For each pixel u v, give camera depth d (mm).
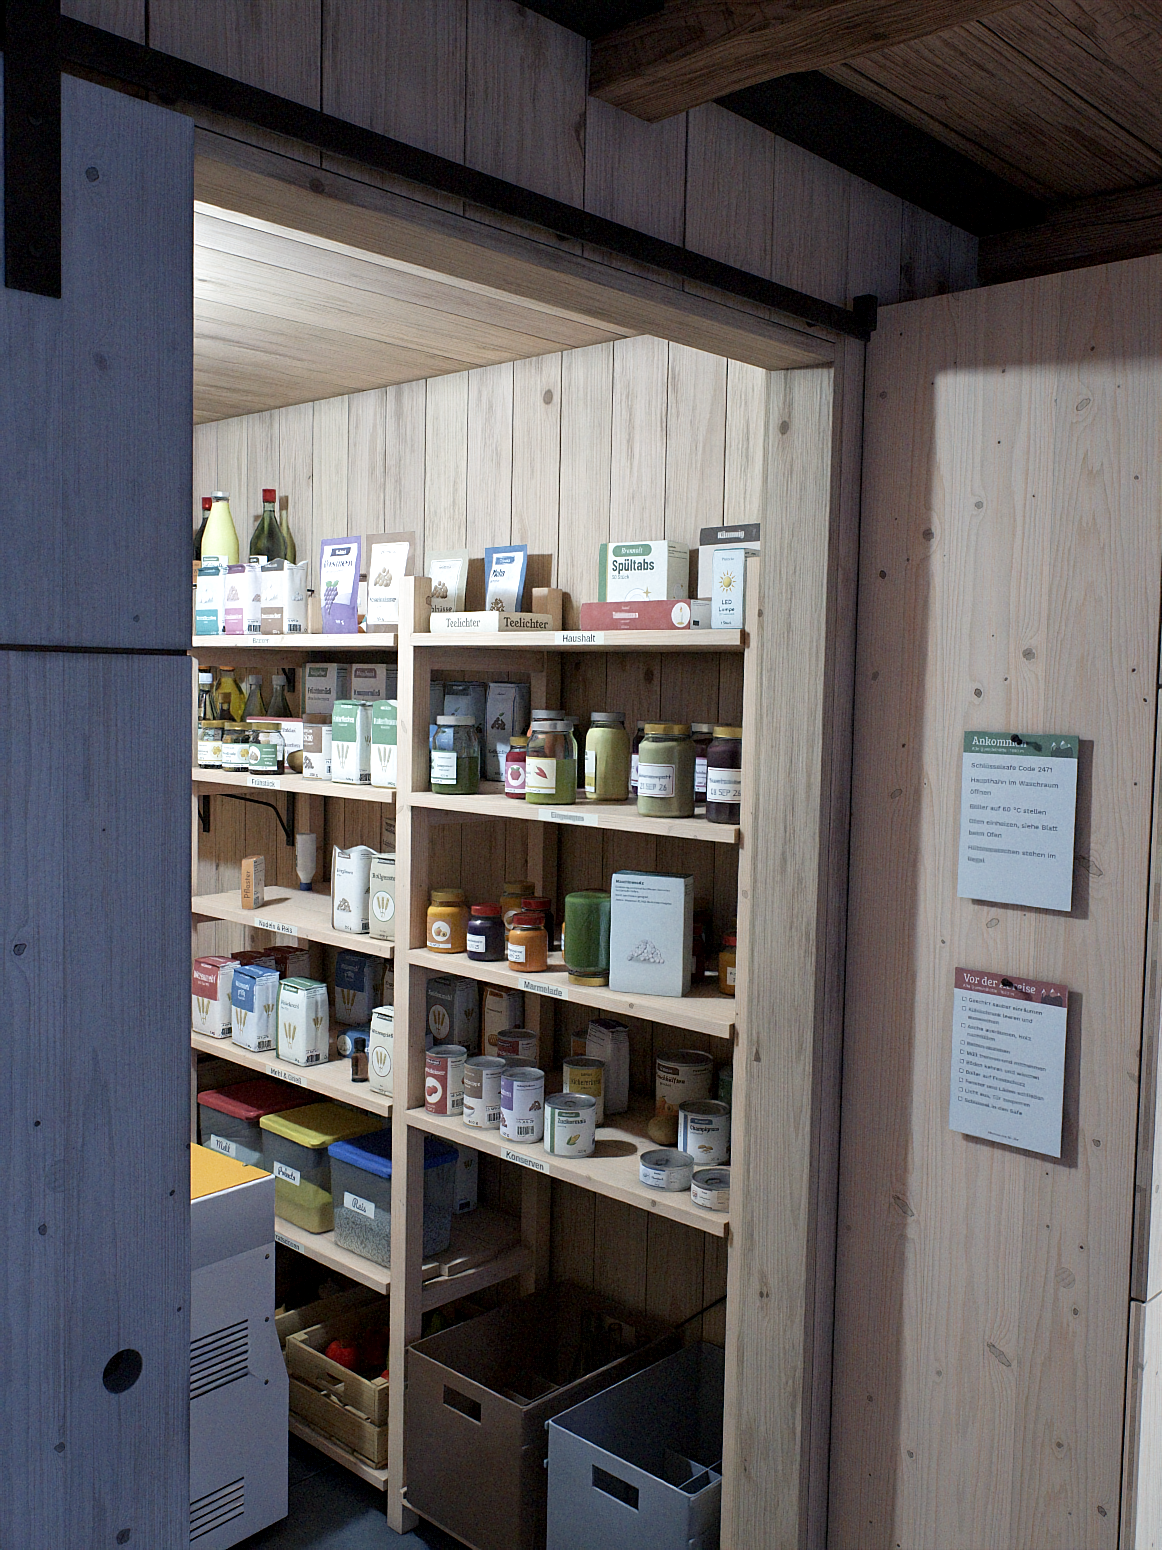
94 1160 1066
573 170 1442
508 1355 2682
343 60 1228
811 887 1855
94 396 1031
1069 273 1662
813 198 1752
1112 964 1652
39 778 1017
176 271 1073
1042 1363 1728
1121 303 1621
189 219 1079
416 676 2470
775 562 1878
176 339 1076
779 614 1877
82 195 1015
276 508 3390
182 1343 1131
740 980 1992
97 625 1043
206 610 2946
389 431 3090
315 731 2697
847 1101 1909
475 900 2944
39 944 1024
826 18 1275
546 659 2705
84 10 1056
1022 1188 1739
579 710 2723
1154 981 1620
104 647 1052
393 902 2551
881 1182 1877
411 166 1246
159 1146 1106
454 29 1317
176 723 1095
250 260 2166
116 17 1075
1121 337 1622
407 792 2483
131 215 1044
